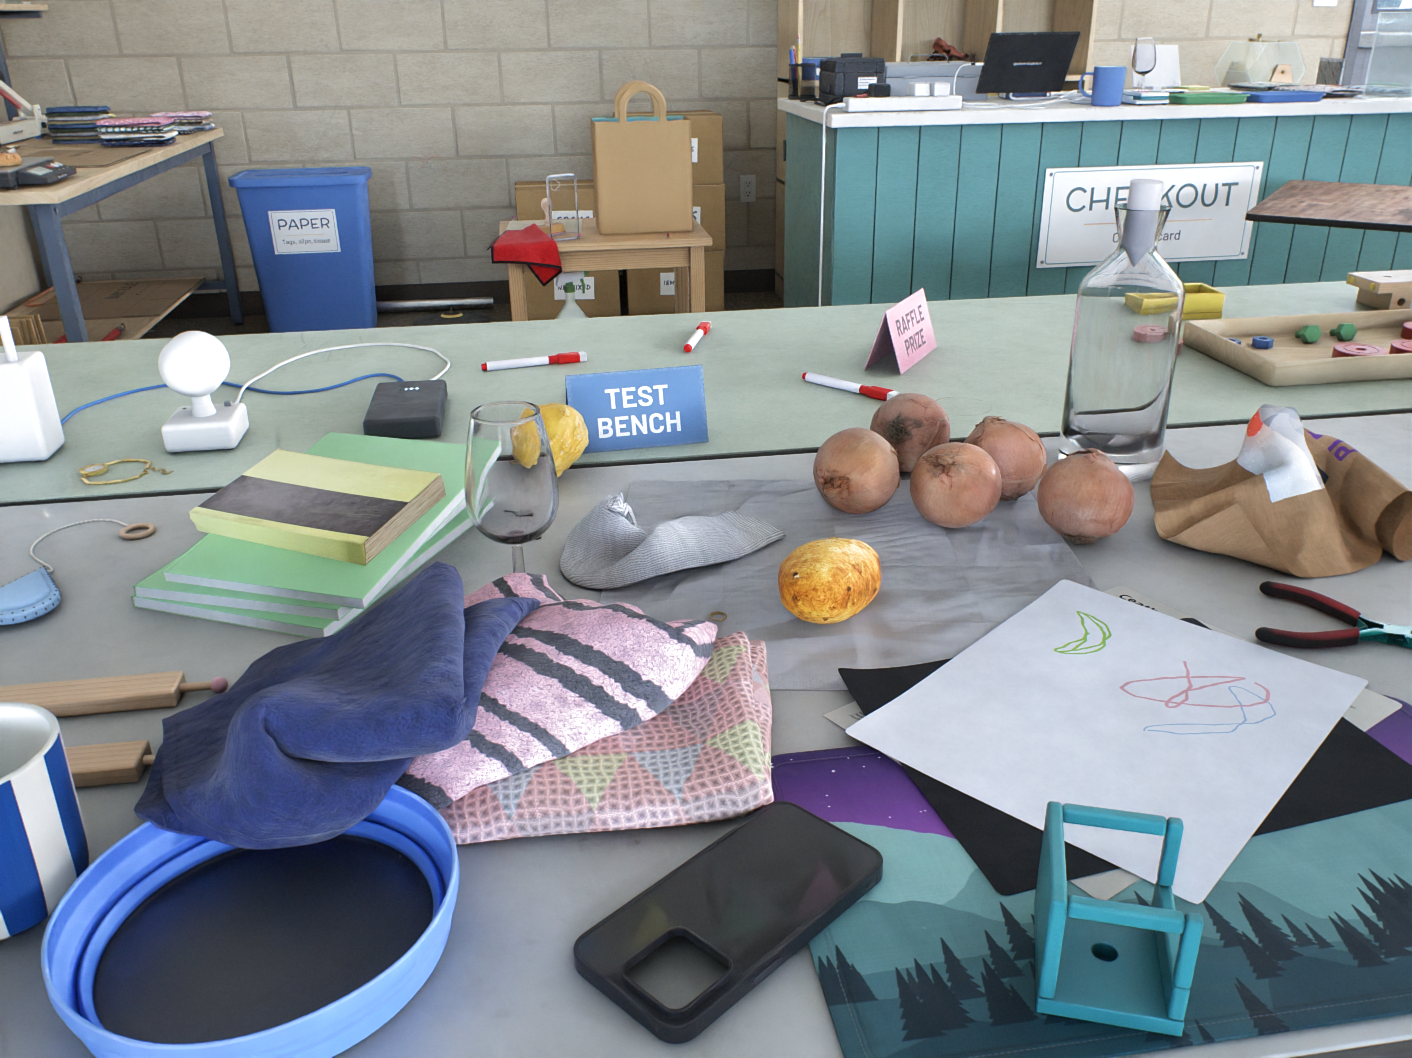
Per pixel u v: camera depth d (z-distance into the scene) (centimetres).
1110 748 68.0
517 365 144.1
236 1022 50.1
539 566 92.3
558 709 64.8
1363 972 52.3
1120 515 91.5
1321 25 509.5
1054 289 317.7
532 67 466.0
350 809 58.9
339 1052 48.6
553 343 155.0
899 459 107.5
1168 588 87.6
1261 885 57.5
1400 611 83.9
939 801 63.7
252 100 454.7
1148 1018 49.1
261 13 443.2
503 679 66.4
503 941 54.9
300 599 83.5
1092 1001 49.9
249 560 86.6
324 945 54.1
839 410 127.6
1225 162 310.9
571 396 115.0
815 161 314.8
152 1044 45.4
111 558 94.6
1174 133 305.5
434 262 490.0
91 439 121.5
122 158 344.4
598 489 107.2
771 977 52.7
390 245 484.6
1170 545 94.6
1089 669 76.5
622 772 63.4
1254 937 54.3
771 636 81.2
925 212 303.4
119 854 56.7
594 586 88.1
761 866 57.8
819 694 74.5
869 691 73.9
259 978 52.2
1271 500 92.4
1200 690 73.8
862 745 69.3
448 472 96.8
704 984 52.4
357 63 455.4
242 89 452.6
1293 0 503.3
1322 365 133.6
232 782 57.5
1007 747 68.2
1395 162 318.6
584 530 92.0
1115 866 58.8
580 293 466.8
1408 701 73.0
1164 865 53.2
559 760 64.5
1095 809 53.3
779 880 56.8
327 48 451.5
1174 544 94.8
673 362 145.9
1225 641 79.8
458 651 63.7
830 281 308.7
